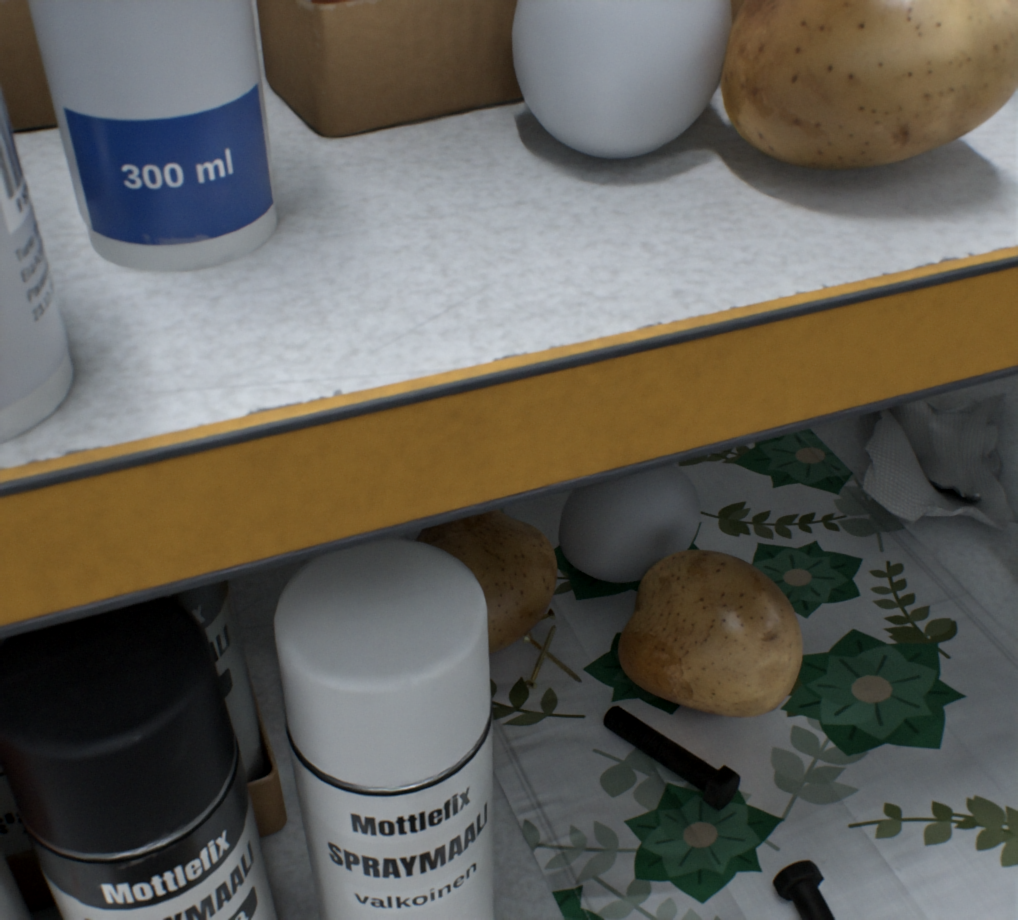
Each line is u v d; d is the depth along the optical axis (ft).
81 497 0.801
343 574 1.199
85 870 1.136
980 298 1.025
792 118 1.039
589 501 1.993
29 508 0.791
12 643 1.124
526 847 1.698
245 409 0.845
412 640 1.132
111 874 1.138
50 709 1.064
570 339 0.918
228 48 0.909
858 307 0.975
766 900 1.635
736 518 2.238
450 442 0.895
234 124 0.943
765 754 1.822
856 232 1.053
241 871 1.262
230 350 0.902
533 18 1.082
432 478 0.910
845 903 1.632
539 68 1.084
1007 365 1.095
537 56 1.081
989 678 1.943
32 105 1.183
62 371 0.847
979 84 0.993
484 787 1.288
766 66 1.036
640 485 1.965
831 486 2.311
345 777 1.180
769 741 1.841
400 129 1.212
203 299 0.958
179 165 0.932
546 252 1.021
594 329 0.929
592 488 2.002
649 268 1.002
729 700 1.767
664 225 1.060
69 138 0.940
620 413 0.945
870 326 0.994
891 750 1.830
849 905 1.630
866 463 2.371
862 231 1.055
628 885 1.650
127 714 1.061
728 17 1.107
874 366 1.026
